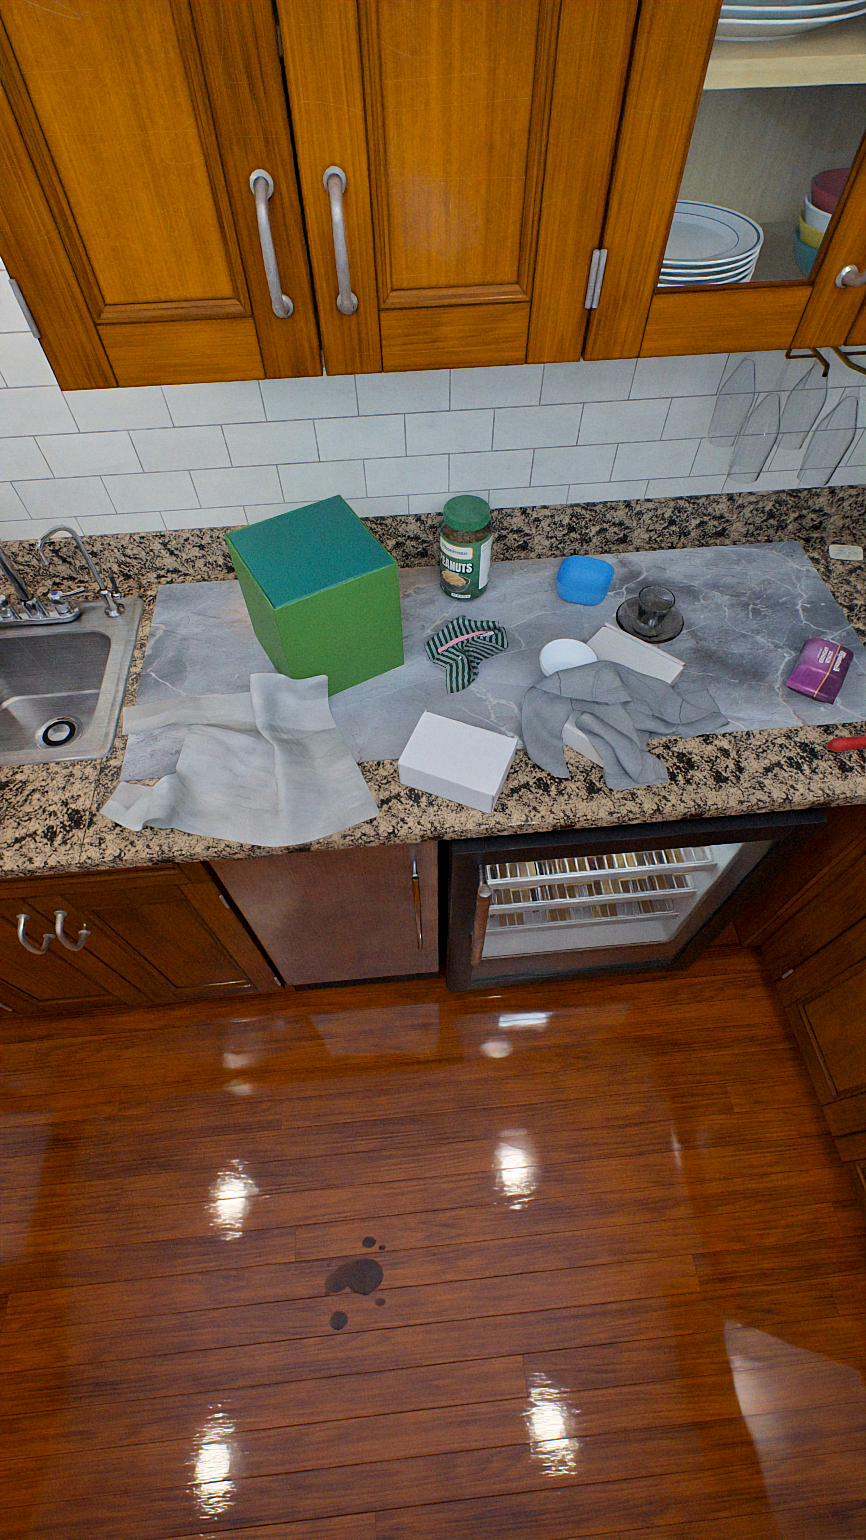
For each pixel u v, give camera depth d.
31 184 0.585
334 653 1.073
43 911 1.178
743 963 1.795
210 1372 1.345
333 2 0.515
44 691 1.348
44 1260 1.451
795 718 1.106
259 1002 1.752
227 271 0.657
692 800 1.023
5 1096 1.633
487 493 1.247
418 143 0.592
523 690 1.147
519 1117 1.595
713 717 1.100
